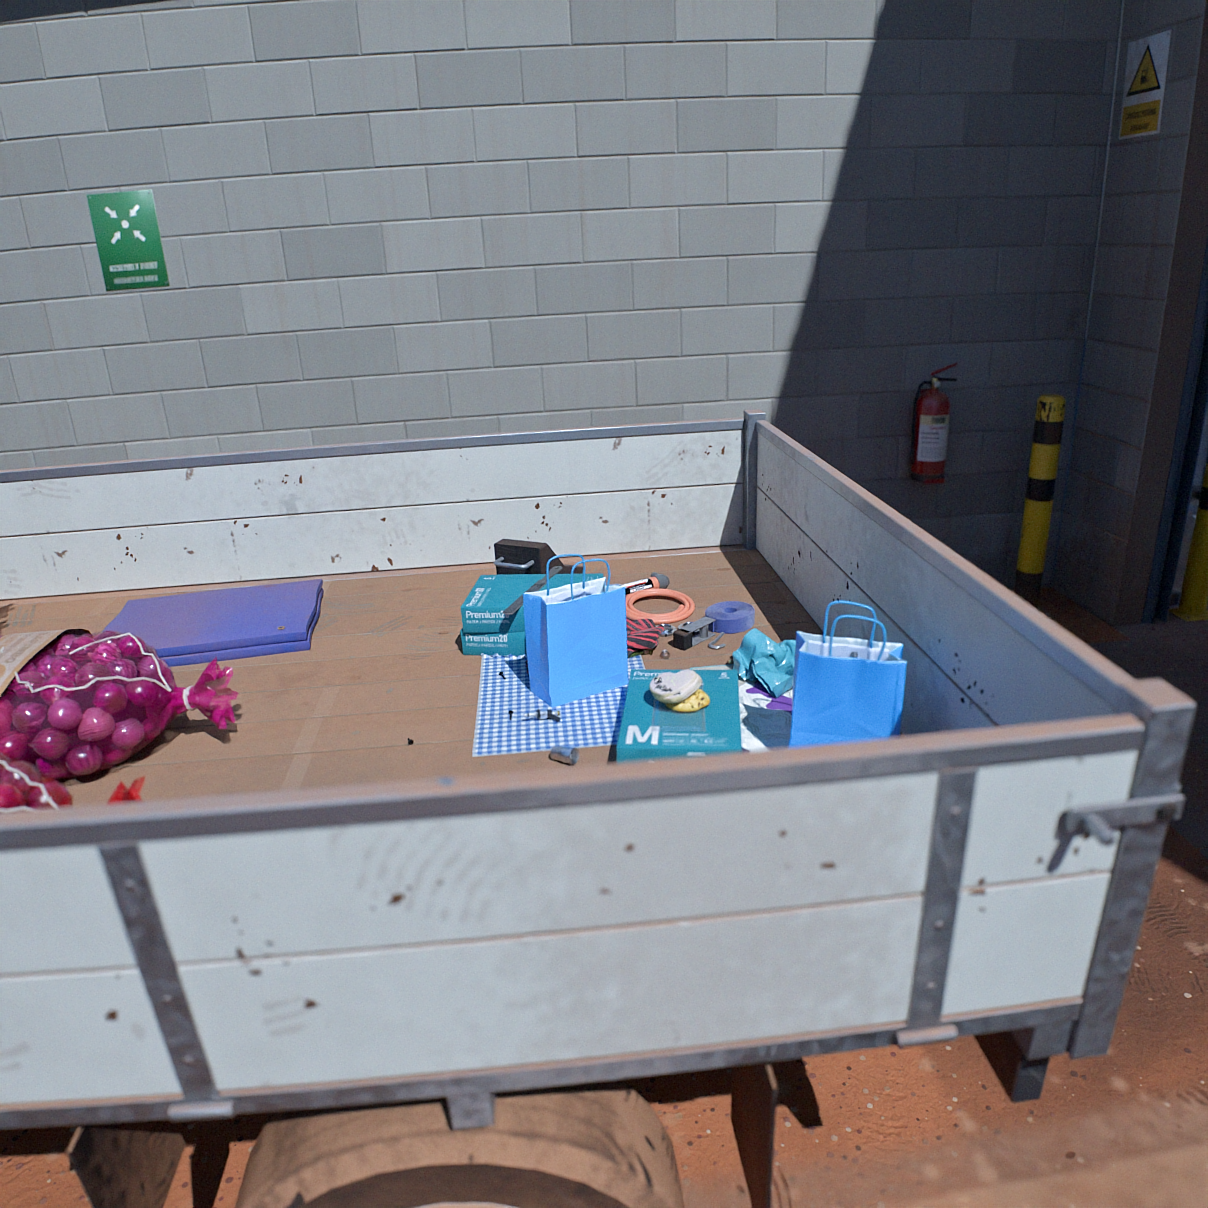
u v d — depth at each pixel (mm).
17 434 3666
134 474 2437
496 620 1988
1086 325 3900
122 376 3622
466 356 3720
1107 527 3880
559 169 3483
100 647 1660
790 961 968
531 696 1835
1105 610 3939
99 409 3662
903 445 4029
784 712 1721
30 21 3122
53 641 1748
